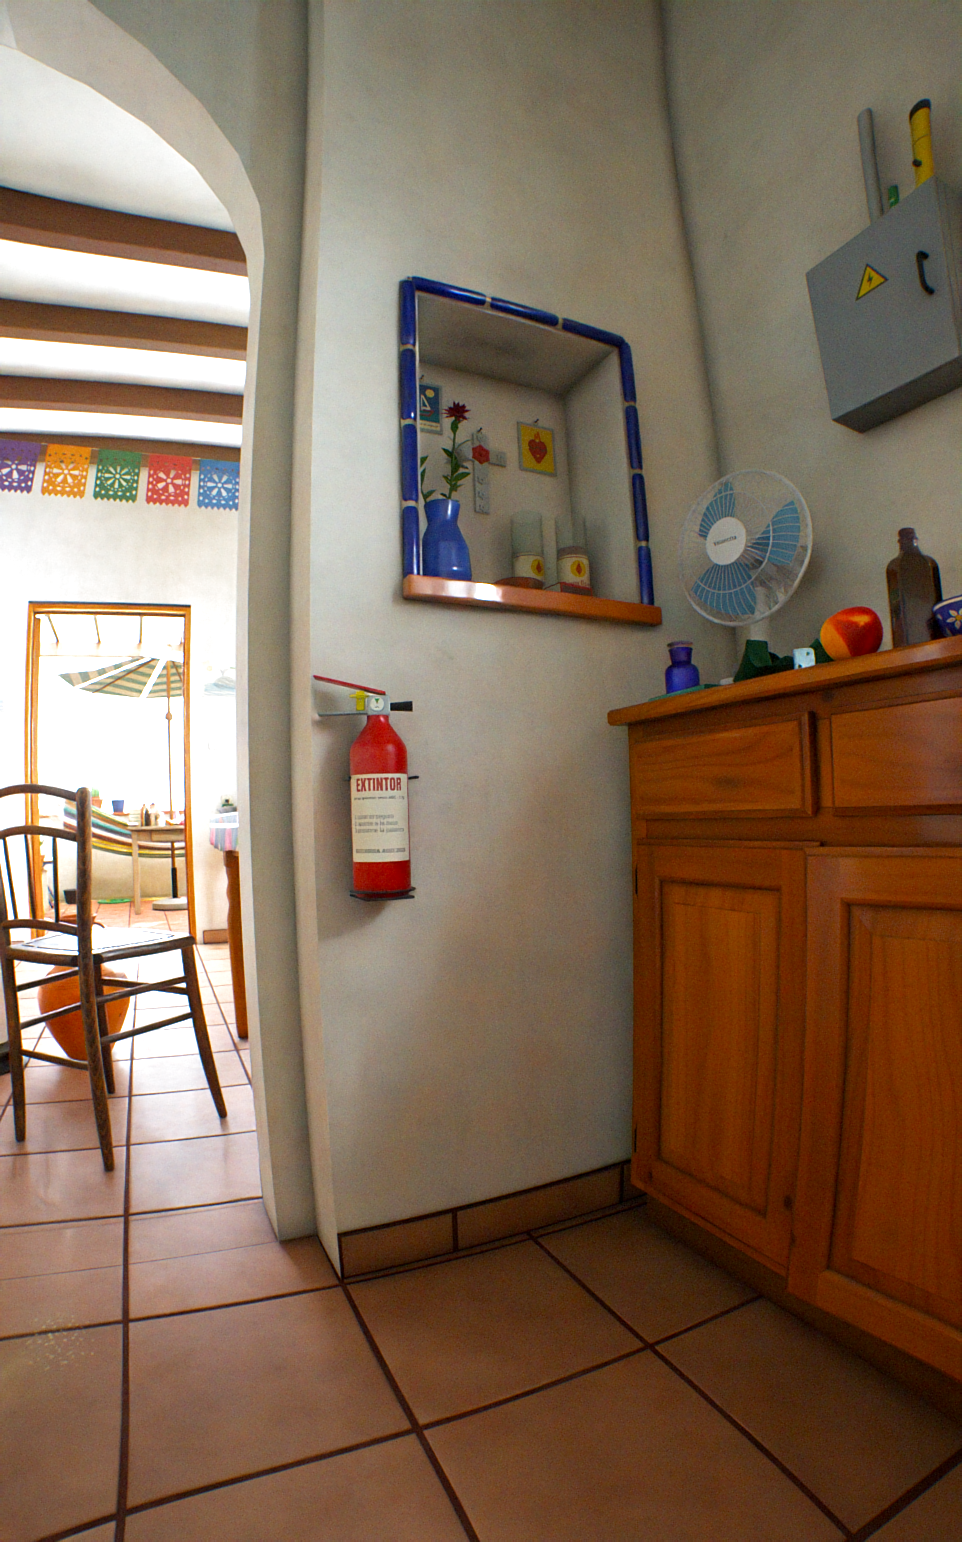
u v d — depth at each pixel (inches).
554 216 49.57
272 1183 46.49
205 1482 25.55
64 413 136.02
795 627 50.16
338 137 42.18
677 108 54.53
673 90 54.76
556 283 49.44
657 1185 43.89
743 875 37.60
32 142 73.34
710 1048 39.90
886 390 37.67
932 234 33.51
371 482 43.43
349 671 42.88
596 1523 23.60
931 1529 22.29
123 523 164.79
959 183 34.57
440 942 45.14
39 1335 34.08
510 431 56.51
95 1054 55.71
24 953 57.21
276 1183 46.42
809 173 43.38
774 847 35.83
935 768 27.22
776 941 35.82
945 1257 25.21
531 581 47.64
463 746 45.87
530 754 47.84
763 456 51.27
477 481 54.94
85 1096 71.93
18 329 100.16
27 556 155.44
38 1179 52.55
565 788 48.92
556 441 58.33
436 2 45.40
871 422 41.37
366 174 43.07
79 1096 71.81
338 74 42.12
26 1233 44.33
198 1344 34.72
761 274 48.72
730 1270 40.10
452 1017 45.43
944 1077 26.00
